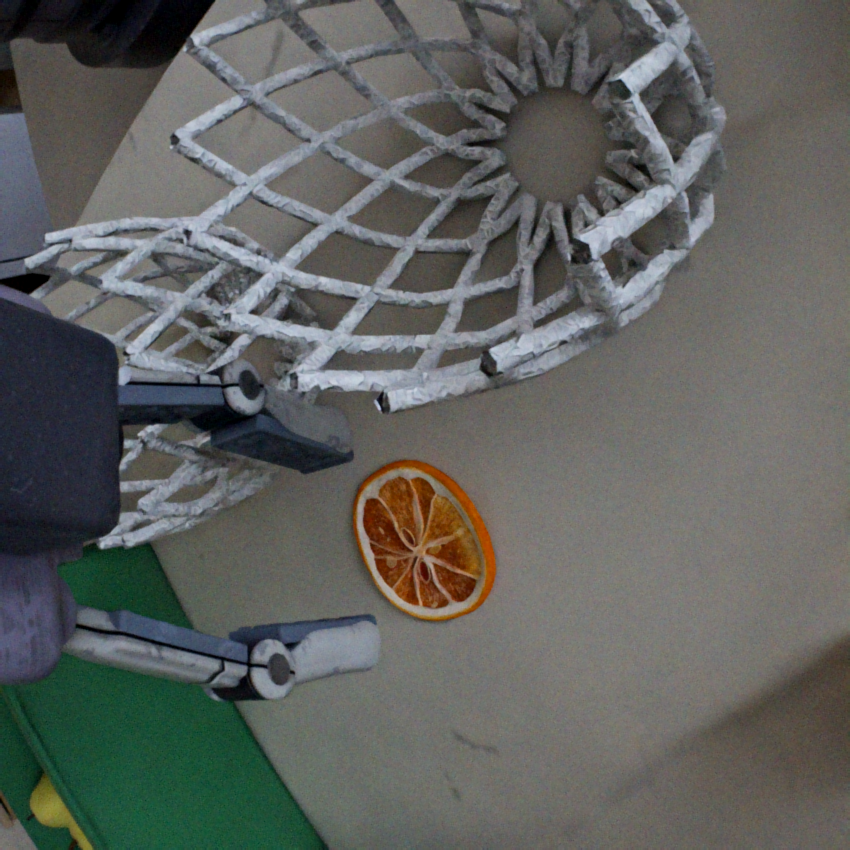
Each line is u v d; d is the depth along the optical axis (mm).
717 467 149
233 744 296
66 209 542
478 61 157
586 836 199
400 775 248
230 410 138
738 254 134
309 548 242
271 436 148
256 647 123
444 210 169
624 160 139
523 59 146
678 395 150
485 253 168
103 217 280
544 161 155
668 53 79
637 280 102
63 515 61
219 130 219
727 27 120
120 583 295
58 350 65
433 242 165
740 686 156
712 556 154
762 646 150
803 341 130
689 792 171
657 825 181
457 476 194
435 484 196
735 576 151
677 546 159
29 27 318
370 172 161
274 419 148
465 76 161
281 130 202
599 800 192
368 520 217
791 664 146
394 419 203
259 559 263
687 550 158
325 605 245
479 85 159
